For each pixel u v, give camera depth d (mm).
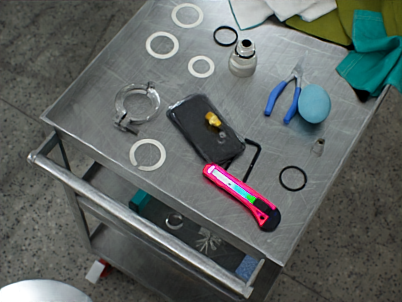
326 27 1211
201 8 1226
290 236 1008
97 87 1124
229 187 1030
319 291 1772
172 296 1591
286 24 1219
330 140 1098
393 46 1184
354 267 1812
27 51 2113
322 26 1212
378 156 1994
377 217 1892
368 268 1813
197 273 1297
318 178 1061
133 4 2237
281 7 1205
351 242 1849
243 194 1026
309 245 1837
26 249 1783
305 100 1075
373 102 1142
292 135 1099
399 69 1134
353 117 1124
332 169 1071
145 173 1047
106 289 1741
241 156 1073
